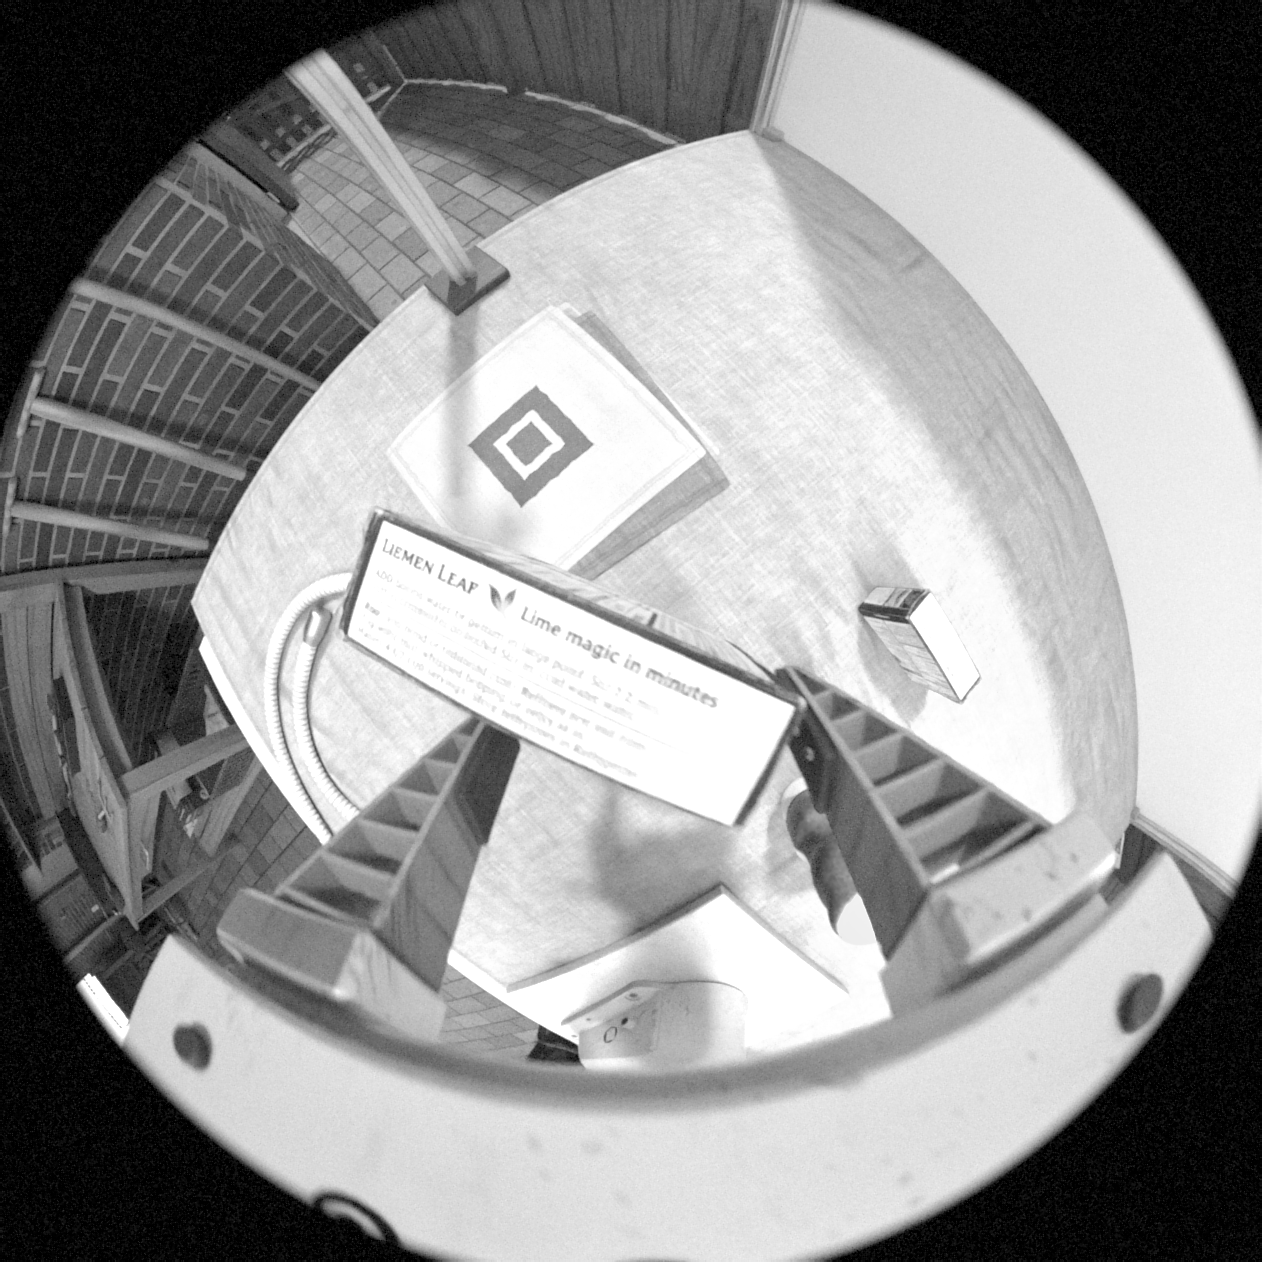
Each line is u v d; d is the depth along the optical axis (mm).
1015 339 249
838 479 298
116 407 246
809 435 295
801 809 266
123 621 577
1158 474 151
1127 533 239
